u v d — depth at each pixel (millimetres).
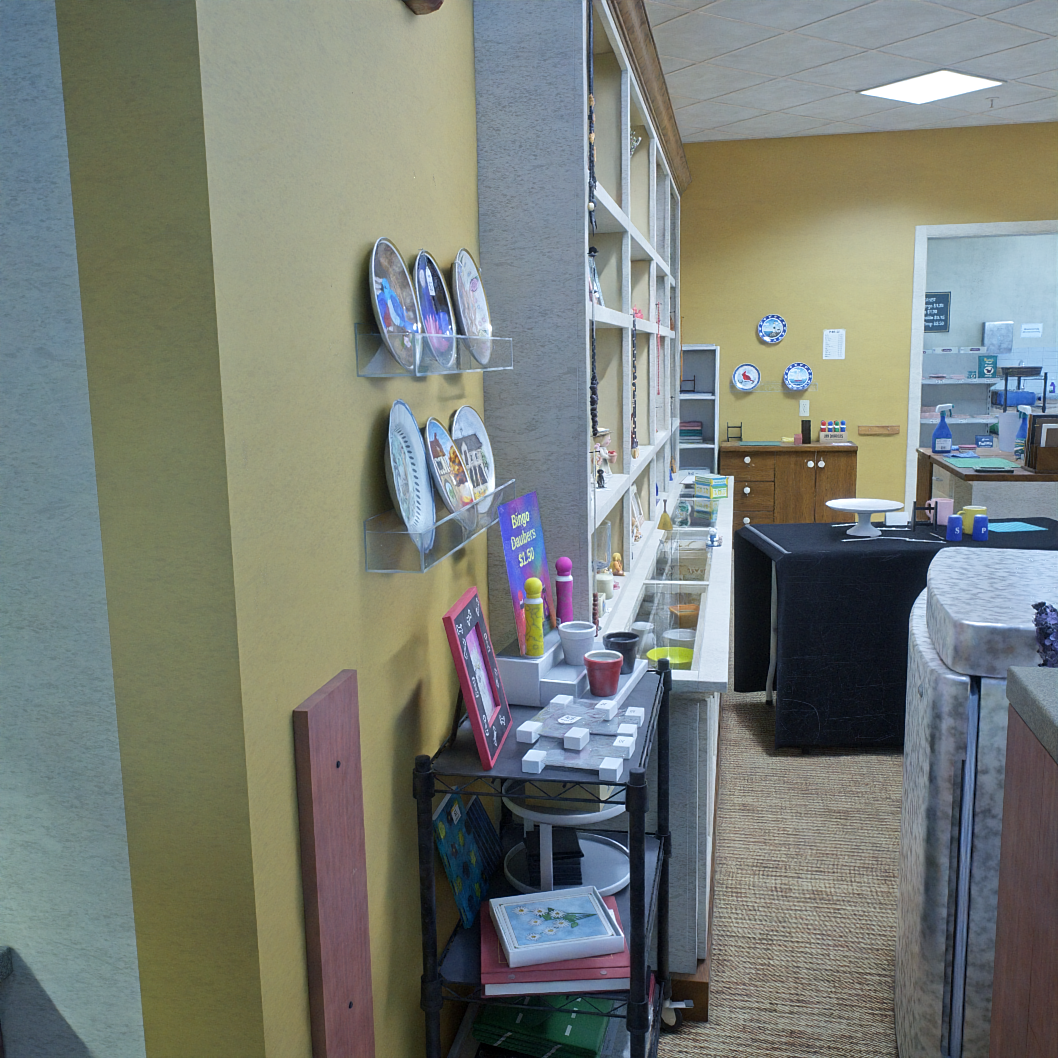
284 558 1209
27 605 1142
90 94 1033
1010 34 5094
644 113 3326
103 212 1051
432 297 1742
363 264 1452
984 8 4693
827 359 7611
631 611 2701
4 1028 1242
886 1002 2306
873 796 3366
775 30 4946
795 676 3644
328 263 1328
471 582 2070
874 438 7636
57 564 1126
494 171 2071
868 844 3041
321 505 1315
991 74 5839
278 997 1208
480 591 2144
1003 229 7231
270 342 1166
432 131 1770
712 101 6340
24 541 1130
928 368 9220
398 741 1630
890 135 7289
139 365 1070
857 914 2667
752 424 7790
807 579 3585
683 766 2193
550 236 2070
